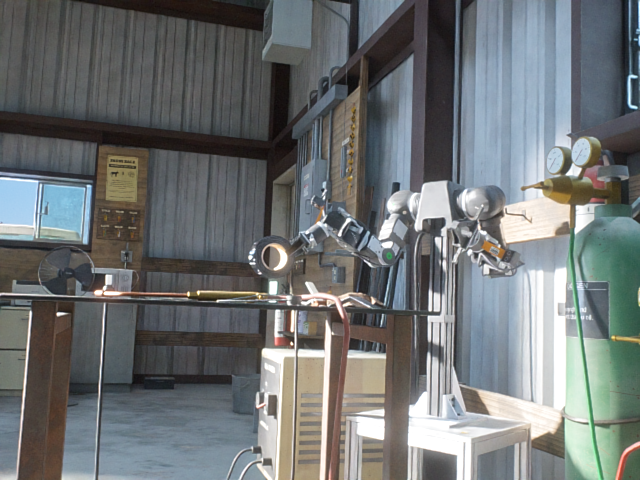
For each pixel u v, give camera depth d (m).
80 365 5.483
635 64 2.059
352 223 2.110
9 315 5.180
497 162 2.850
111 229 6.062
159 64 6.568
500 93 2.855
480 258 1.868
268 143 6.599
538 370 2.471
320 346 4.386
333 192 4.400
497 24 2.923
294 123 5.713
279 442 2.402
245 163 6.717
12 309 5.649
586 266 1.241
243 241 6.644
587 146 1.226
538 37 2.614
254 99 6.801
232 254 6.601
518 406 2.235
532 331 2.515
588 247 1.250
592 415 1.155
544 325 2.454
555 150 1.319
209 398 5.453
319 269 4.597
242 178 6.719
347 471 2.054
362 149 4.010
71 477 2.914
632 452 1.170
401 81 3.948
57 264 4.893
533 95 2.615
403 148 3.850
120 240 6.091
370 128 4.418
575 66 2.064
